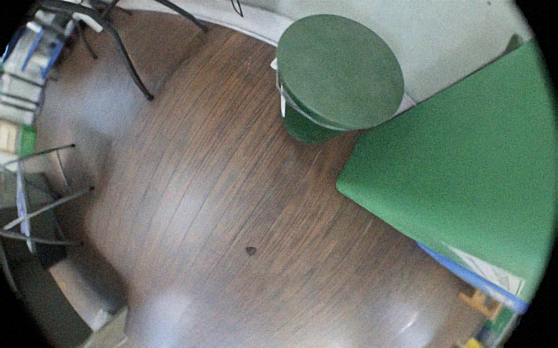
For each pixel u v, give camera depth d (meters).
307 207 0.569
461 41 0.144
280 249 0.565
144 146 0.576
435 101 0.210
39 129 0.589
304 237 0.566
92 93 0.587
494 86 0.072
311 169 0.572
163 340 0.545
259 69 0.583
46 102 0.596
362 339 0.546
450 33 0.153
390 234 0.565
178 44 0.589
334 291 0.559
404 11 0.198
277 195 0.570
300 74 0.242
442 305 0.543
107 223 0.567
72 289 0.543
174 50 0.588
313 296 0.558
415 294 0.552
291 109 0.346
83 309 0.536
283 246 0.565
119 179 0.573
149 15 0.599
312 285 0.560
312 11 0.360
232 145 0.575
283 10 0.406
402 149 0.272
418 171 0.201
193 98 0.580
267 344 0.549
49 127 0.586
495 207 0.059
